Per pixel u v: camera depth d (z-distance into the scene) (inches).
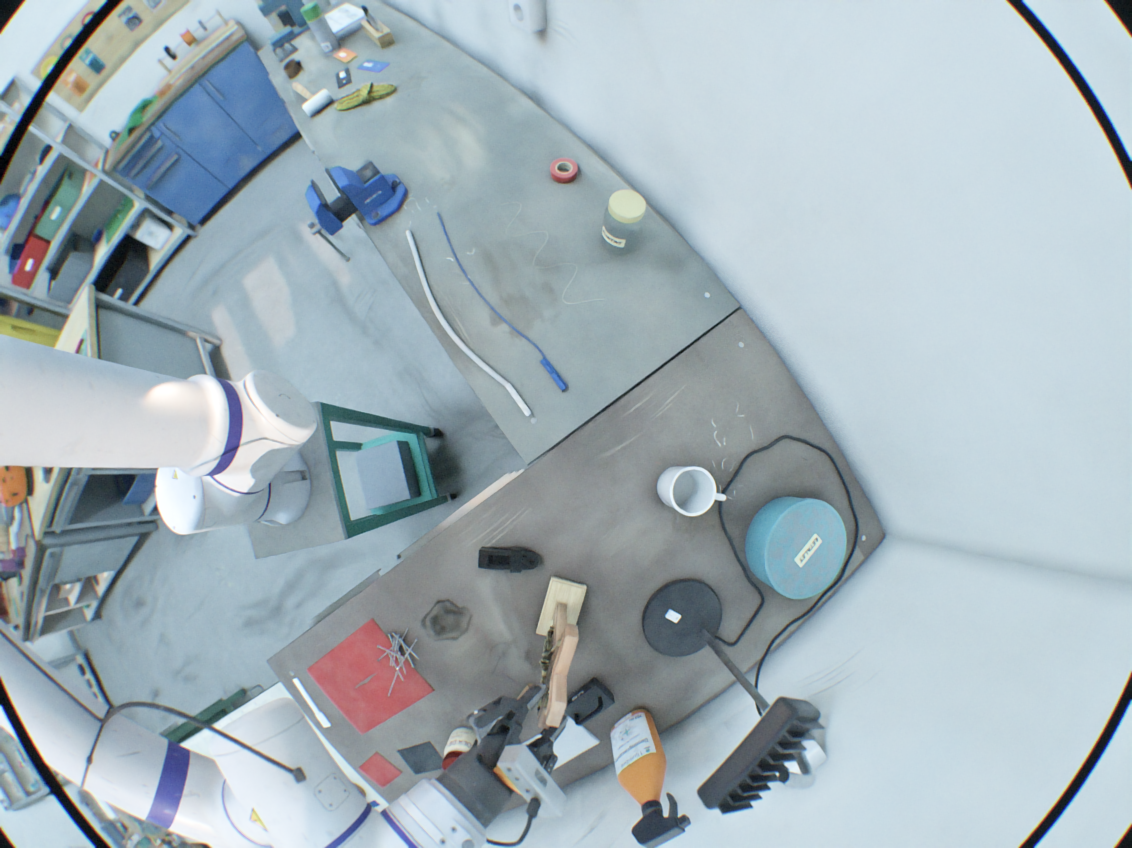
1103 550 5.86
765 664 23.49
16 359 3.99
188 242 65.34
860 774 10.88
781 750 8.04
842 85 9.12
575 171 25.89
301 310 62.75
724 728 20.40
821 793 11.46
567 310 25.60
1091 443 6.25
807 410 24.92
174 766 5.63
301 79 28.89
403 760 22.63
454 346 25.43
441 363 61.51
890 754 10.58
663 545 24.19
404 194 26.31
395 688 23.24
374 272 63.19
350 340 62.05
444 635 23.69
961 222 8.67
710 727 21.30
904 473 19.89
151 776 4.53
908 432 17.92
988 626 11.37
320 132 27.70
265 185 66.10
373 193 24.49
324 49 28.22
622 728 21.78
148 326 42.76
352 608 23.83
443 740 22.87
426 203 26.53
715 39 11.84
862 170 11.35
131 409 9.53
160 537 58.70
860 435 22.53
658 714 23.05
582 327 25.49
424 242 26.20
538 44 21.42
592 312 25.58
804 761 9.29
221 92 40.84
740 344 25.34
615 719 23.05
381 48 28.90
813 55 9.01
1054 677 5.72
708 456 24.69
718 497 21.29
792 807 11.80
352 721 22.89
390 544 58.91
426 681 23.31
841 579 23.78
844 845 7.94
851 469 25.57
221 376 61.81
